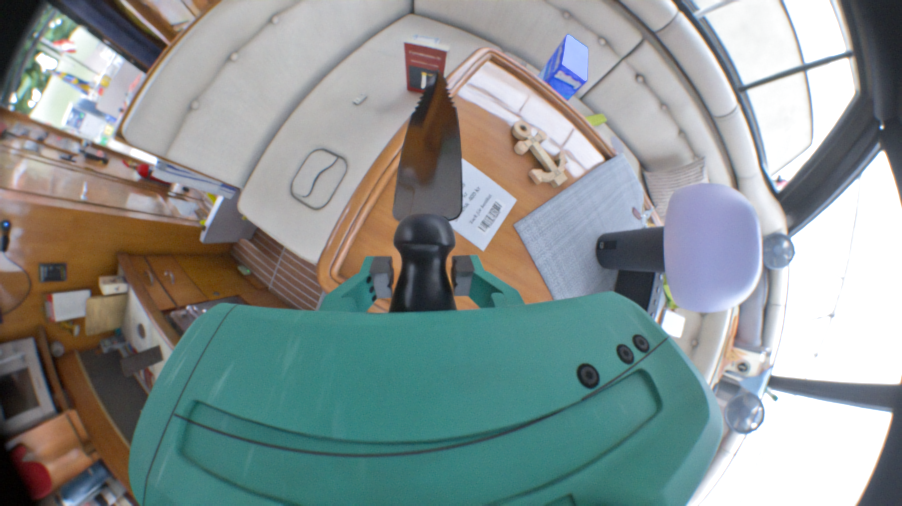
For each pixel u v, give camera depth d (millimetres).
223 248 855
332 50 407
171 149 150
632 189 337
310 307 1066
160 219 351
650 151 619
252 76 246
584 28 345
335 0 251
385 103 495
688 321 513
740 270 73
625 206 342
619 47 332
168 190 509
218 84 178
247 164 407
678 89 303
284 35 234
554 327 56
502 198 290
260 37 185
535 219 298
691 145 430
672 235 142
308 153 473
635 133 604
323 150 487
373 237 261
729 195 83
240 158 368
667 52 250
